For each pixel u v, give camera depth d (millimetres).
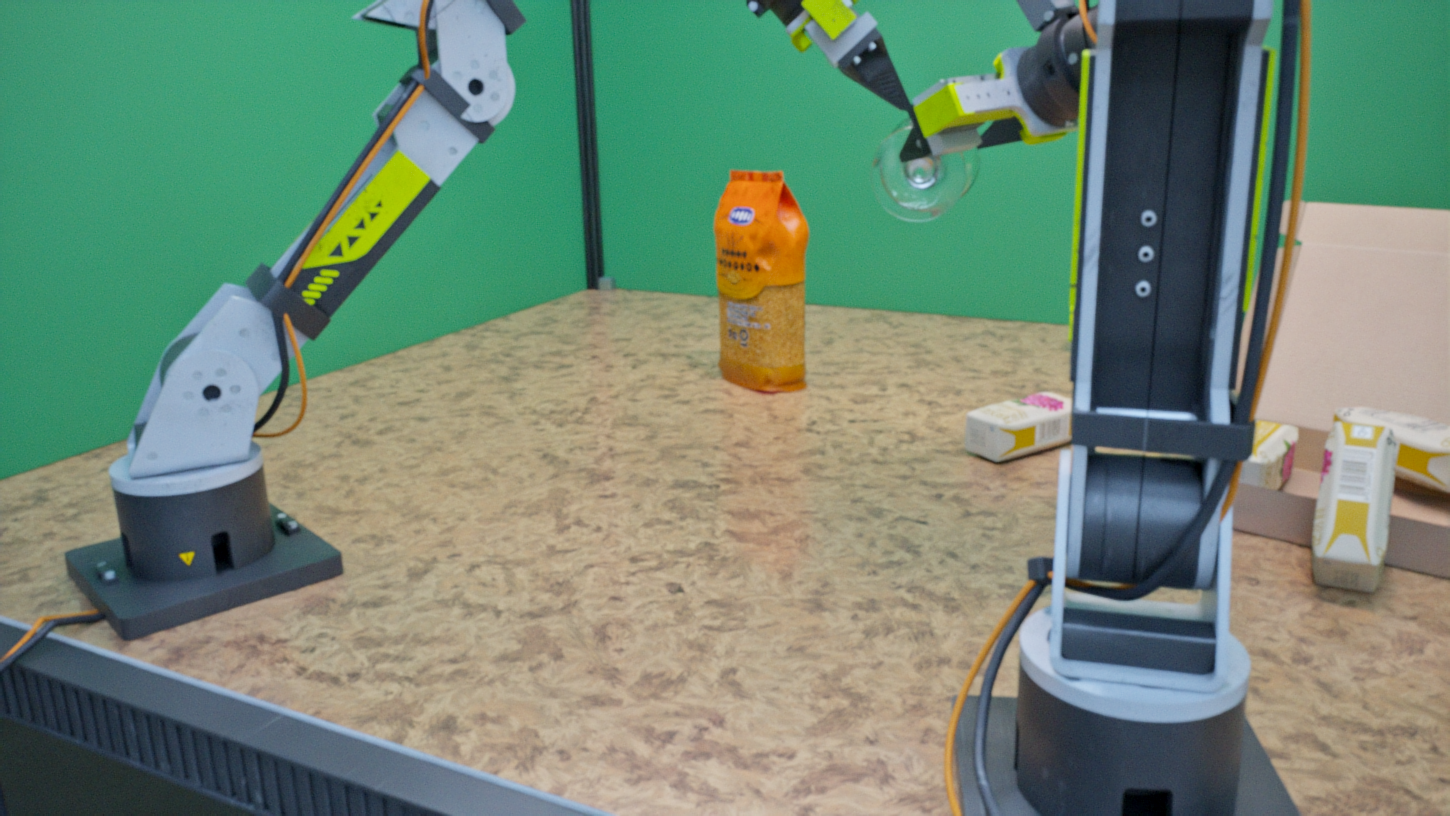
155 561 764
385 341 1401
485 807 558
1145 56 477
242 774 628
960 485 939
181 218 1140
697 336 1452
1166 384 516
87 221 1056
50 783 1204
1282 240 1317
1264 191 1313
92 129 1051
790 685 652
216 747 631
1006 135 871
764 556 818
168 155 1121
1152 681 480
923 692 641
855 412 1133
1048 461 987
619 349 1399
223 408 764
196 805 1368
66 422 1059
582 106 1686
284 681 671
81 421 1072
